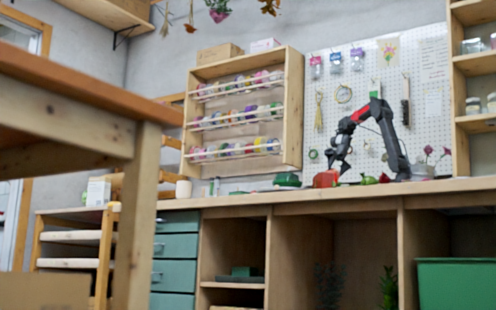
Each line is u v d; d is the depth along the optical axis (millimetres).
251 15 3823
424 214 2488
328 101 3294
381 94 3107
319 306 2710
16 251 3549
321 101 3321
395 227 2925
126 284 1254
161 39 4300
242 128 3647
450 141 2835
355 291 2980
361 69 3211
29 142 1598
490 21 2852
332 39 3408
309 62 3395
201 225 2886
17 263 3546
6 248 3592
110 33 4372
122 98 1229
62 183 3889
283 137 3226
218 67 3690
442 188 2143
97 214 3521
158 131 1360
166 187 3955
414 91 3000
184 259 3144
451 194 2195
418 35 3051
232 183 3626
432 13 3069
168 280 2910
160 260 2973
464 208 2366
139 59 4401
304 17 3562
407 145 2961
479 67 2733
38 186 3736
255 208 2716
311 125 3328
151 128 1342
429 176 2583
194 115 3777
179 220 2950
